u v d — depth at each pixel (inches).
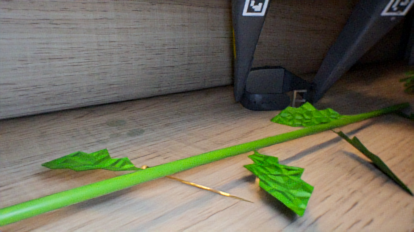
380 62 32.16
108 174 6.34
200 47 15.22
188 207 5.14
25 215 3.27
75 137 8.62
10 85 10.04
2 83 9.88
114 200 5.35
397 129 9.51
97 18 11.47
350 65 10.62
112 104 12.72
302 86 12.70
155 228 4.59
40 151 7.59
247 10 8.92
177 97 14.18
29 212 3.29
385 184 6.03
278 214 4.97
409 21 33.72
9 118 10.57
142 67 13.23
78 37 11.15
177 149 7.73
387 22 9.16
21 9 9.80
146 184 5.92
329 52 11.19
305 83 12.41
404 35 34.19
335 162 7.01
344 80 19.62
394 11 8.86
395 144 8.22
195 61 15.20
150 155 7.34
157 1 13.03
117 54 12.32
